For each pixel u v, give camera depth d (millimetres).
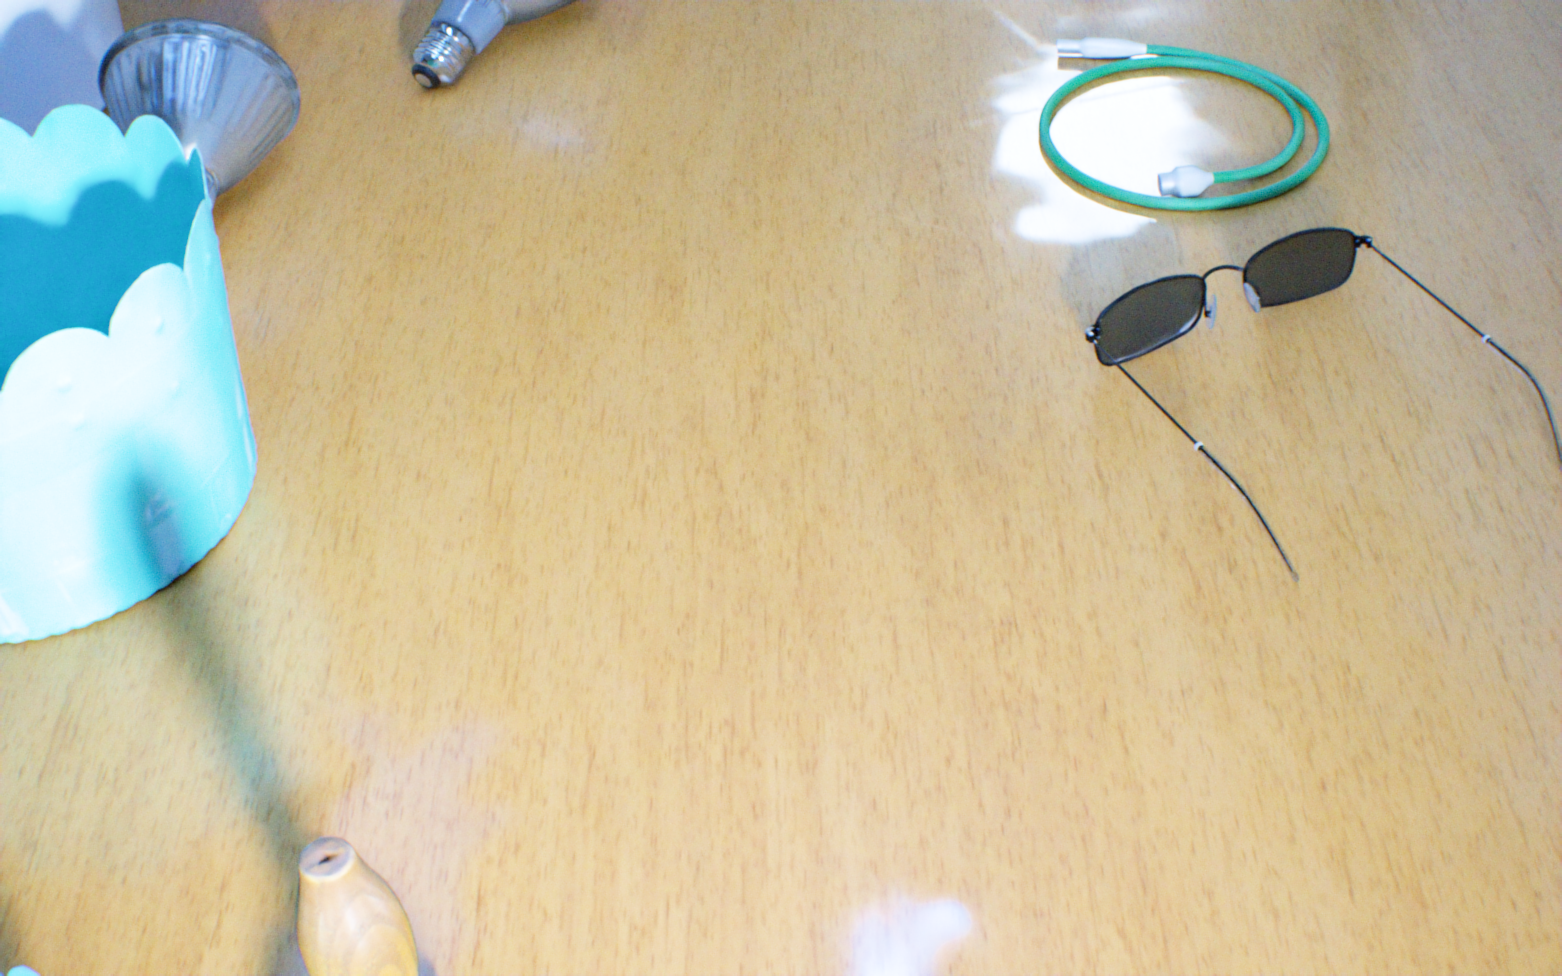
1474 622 690
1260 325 828
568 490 779
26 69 973
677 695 693
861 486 769
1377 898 605
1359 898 606
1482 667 674
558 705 693
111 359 685
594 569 744
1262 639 692
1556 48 988
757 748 672
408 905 631
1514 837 618
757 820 648
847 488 768
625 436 802
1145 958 596
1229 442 773
